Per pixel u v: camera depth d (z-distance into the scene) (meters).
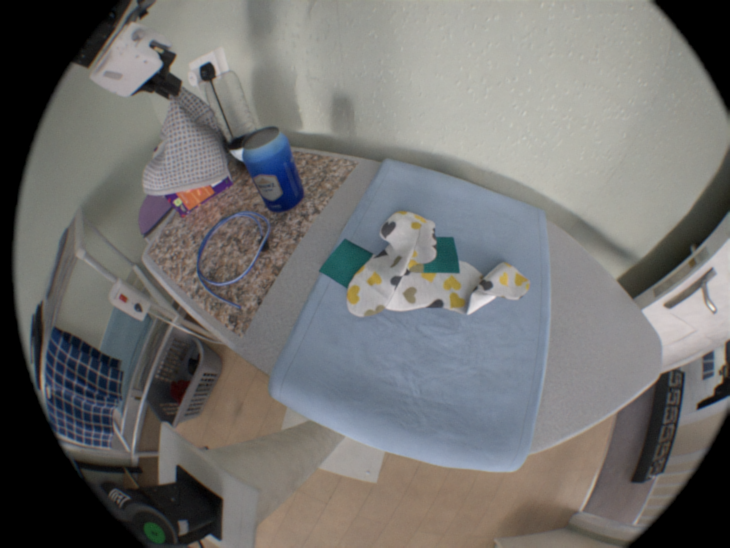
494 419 0.193
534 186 0.383
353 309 0.258
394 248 0.292
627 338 0.221
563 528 0.366
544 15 0.128
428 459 0.178
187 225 0.330
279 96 0.412
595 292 0.265
